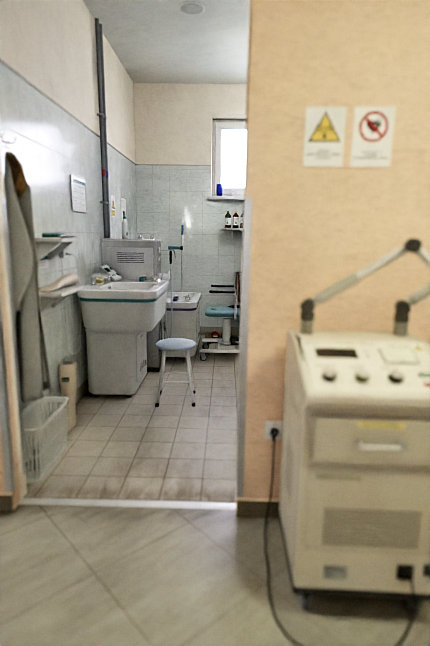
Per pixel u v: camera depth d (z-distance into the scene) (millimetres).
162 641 1409
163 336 4002
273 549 1815
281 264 1793
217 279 5513
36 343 2236
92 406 3260
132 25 3708
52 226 2808
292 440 1542
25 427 2427
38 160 2592
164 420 3032
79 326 3355
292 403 1556
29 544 1830
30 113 2485
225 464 2467
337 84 1657
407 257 1774
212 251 5447
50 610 1519
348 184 1725
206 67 4588
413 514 1399
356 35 1624
